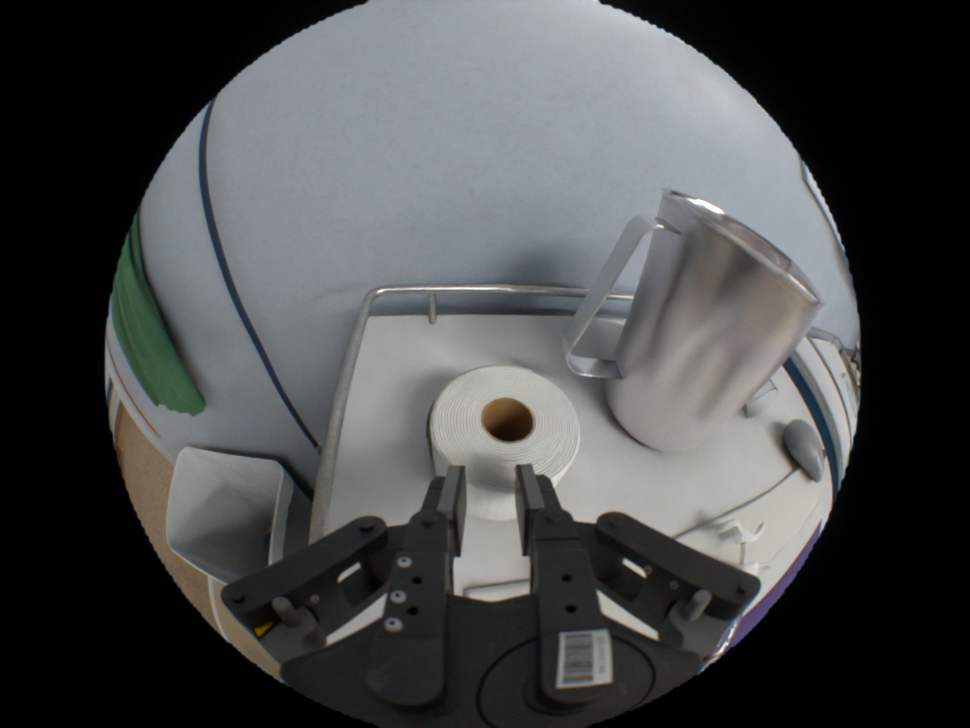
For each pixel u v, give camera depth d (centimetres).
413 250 30.6
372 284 32.9
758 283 9.7
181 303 28.1
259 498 70.9
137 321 19.5
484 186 26.4
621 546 6.5
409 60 15.9
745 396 14.3
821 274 34.5
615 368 21.7
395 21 11.8
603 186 26.8
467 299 36.1
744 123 17.0
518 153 24.1
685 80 15.5
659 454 21.2
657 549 5.9
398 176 24.5
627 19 9.6
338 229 27.4
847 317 48.8
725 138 20.1
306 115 17.7
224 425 50.2
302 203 24.4
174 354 27.7
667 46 11.7
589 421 23.3
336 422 16.2
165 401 31.8
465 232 29.9
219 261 21.2
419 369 25.7
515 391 17.6
